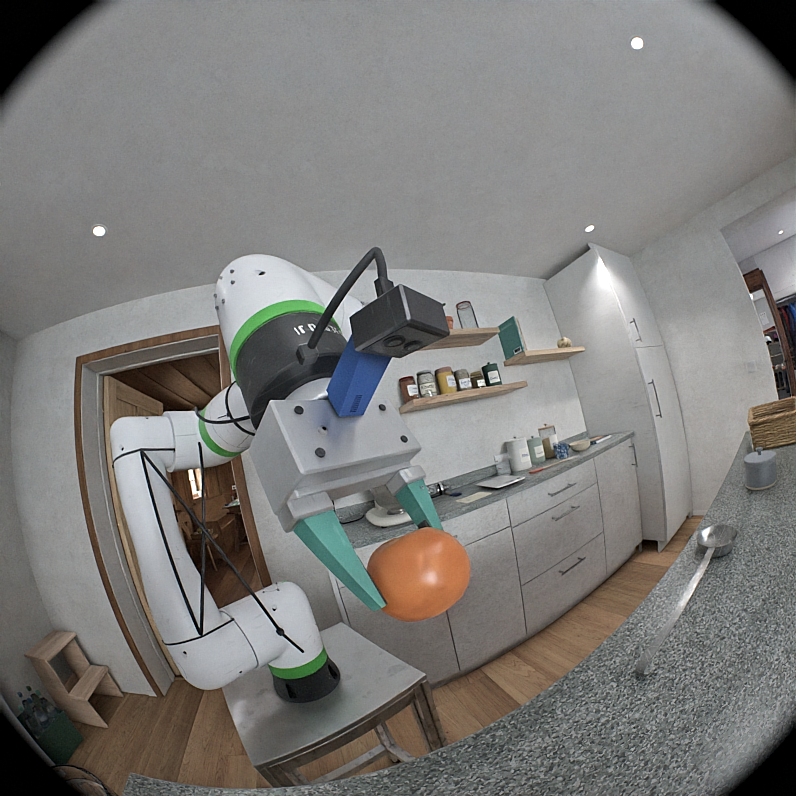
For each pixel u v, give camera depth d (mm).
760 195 673
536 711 184
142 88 291
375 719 364
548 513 1334
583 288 1876
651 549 1560
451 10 329
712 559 269
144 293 1201
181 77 335
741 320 1170
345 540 151
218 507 4994
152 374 2168
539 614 1214
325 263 1548
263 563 1216
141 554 329
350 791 112
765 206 692
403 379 1551
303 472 146
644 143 772
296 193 997
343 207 1155
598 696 168
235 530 4148
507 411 1848
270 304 211
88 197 512
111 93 232
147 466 392
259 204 988
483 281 2009
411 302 148
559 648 1066
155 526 360
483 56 498
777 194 529
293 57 427
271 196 969
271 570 1231
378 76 562
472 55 497
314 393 195
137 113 361
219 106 500
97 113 258
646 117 615
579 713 158
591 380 1977
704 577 247
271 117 619
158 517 357
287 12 268
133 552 1172
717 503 404
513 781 103
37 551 691
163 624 288
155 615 293
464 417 1733
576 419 2064
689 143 663
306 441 161
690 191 1025
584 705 165
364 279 1696
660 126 636
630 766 65
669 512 1463
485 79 593
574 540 1366
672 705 103
